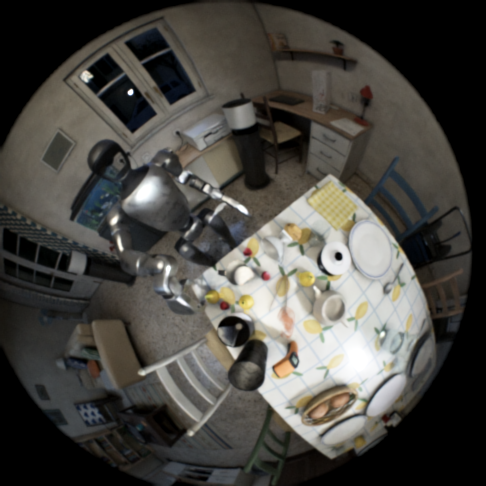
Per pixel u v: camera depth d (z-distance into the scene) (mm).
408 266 302
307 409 252
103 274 1316
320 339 394
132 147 1049
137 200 406
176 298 333
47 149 362
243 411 847
